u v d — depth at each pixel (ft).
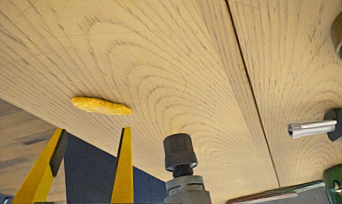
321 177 2.514
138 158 1.440
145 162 1.506
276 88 1.045
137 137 1.224
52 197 13.880
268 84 1.012
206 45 0.782
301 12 0.731
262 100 1.109
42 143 8.816
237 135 1.379
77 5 0.609
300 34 0.805
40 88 0.833
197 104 1.057
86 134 1.127
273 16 0.727
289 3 0.698
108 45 0.725
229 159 1.682
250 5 0.684
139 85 0.896
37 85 0.819
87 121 1.040
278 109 1.200
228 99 1.061
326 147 1.770
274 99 1.117
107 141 1.212
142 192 8.123
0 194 12.224
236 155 1.638
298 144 1.638
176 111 1.078
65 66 0.768
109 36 0.699
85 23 0.654
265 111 1.198
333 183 2.258
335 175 2.189
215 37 0.760
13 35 0.653
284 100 1.138
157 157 1.470
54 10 0.612
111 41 0.715
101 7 0.623
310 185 2.602
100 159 7.641
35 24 0.635
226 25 0.729
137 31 0.699
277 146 1.612
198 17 0.691
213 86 0.967
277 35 0.793
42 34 0.663
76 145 7.868
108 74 0.825
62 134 0.831
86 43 0.707
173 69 0.852
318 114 1.310
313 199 5.299
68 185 7.649
